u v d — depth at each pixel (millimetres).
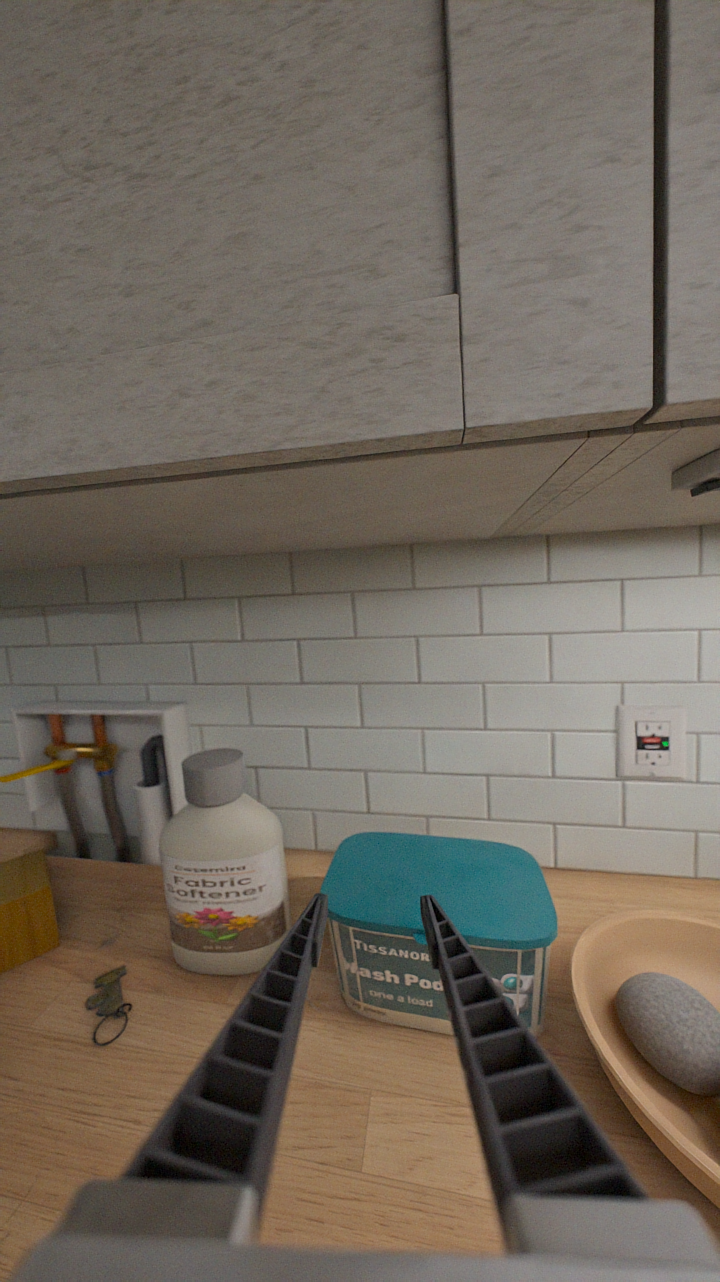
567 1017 327
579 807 491
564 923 420
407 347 169
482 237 159
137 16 180
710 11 139
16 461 208
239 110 177
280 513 299
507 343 162
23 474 208
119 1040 323
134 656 577
